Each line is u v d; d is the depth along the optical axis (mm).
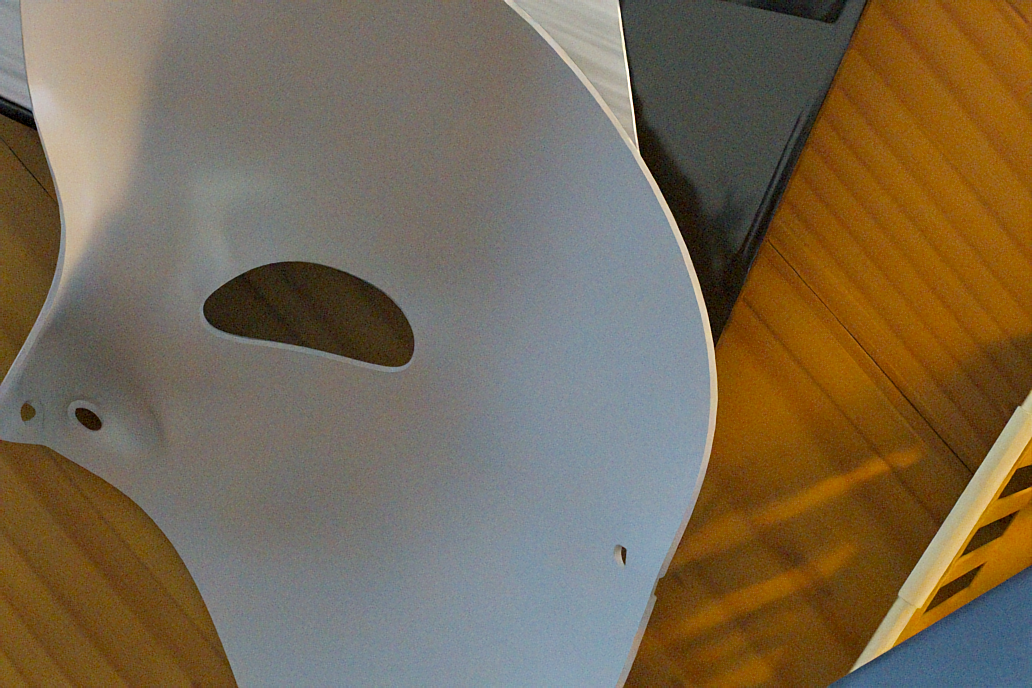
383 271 451
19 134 487
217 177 447
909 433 459
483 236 436
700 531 467
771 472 464
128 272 453
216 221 445
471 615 456
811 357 461
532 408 437
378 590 469
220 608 481
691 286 395
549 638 441
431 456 459
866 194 457
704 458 399
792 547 464
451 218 441
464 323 445
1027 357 454
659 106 443
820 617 464
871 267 458
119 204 447
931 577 376
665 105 443
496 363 442
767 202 440
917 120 455
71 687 492
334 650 473
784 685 466
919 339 457
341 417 464
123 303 458
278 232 448
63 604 491
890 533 460
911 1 454
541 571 444
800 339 461
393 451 463
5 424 471
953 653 116
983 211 454
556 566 440
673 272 398
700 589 467
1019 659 113
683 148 443
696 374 399
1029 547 450
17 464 491
